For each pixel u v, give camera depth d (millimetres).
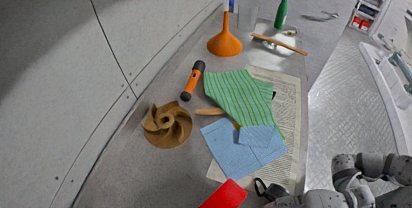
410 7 1460
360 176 259
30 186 145
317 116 1536
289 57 692
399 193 164
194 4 637
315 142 1345
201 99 534
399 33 1896
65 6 177
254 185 355
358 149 1244
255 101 507
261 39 754
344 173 276
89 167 306
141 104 459
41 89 175
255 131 436
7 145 112
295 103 522
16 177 120
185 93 505
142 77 458
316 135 1393
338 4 796
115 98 368
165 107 481
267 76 606
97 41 271
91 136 307
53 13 161
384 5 2312
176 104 502
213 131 456
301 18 995
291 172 373
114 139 368
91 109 297
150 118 479
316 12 912
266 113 477
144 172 373
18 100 134
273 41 708
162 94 546
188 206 324
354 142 1301
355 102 1649
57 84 205
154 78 512
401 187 168
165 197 335
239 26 870
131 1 321
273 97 525
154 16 424
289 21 1052
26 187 136
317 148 1303
